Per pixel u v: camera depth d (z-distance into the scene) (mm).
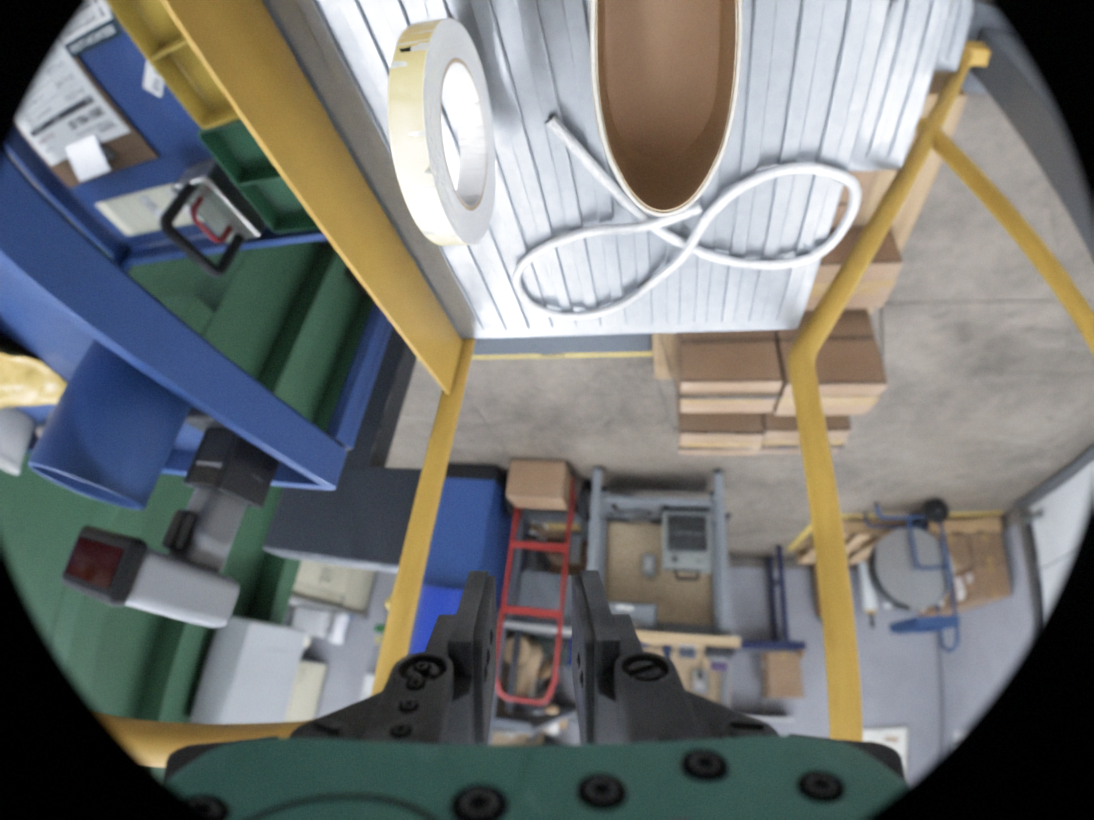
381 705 80
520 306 502
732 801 50
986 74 776
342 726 80
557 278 458
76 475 257
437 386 2271
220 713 846
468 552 2819
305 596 4135
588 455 2775
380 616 4926
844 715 310
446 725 81
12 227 199
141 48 450
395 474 663
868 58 262
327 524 643
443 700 83
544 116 323
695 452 1514
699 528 2671
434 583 2761
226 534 386
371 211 393
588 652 100
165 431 310
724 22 205
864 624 3966
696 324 496
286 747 60
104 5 430
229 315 1033
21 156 592
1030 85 646
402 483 653
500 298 498
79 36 457
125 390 290
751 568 4450
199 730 214
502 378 2134
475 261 454
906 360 1680
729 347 1216
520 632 2966
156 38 466
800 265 407
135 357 271
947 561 2642
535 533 3360
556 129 322
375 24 283
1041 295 1309
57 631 659
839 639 337
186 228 738
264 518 1194
